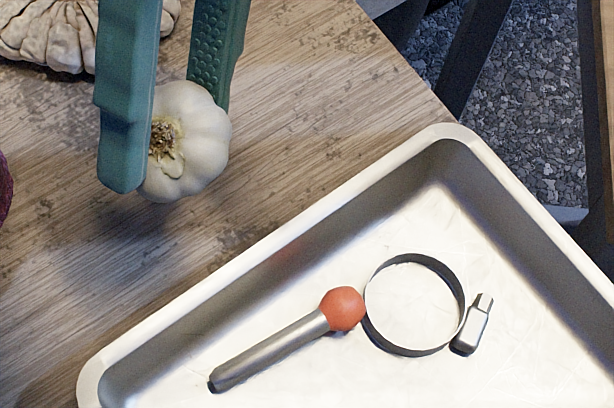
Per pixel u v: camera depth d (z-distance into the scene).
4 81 0.553
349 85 0.571
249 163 0.546
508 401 0.503
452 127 0.525
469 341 0.501
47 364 0.493
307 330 0.491
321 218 0.499
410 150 0.518
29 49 0.544
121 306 0.508
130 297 0.511
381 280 0.523
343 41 0.582
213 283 0.480
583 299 0.507
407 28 1.329
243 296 0.499
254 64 0.571
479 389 0.505
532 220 0.509
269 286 0.510
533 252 0.520
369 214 0.529
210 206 0.534
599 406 0.506
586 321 0.512
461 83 1.077
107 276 0.514
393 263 0.525
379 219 0.534
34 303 0.505
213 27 0.413
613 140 0.564
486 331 0.517
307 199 0.541
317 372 0.501
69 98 0.552
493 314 0.521
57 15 0.546
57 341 0.498
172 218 0.529
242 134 0.552
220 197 0.537
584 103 0.619
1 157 0.526
